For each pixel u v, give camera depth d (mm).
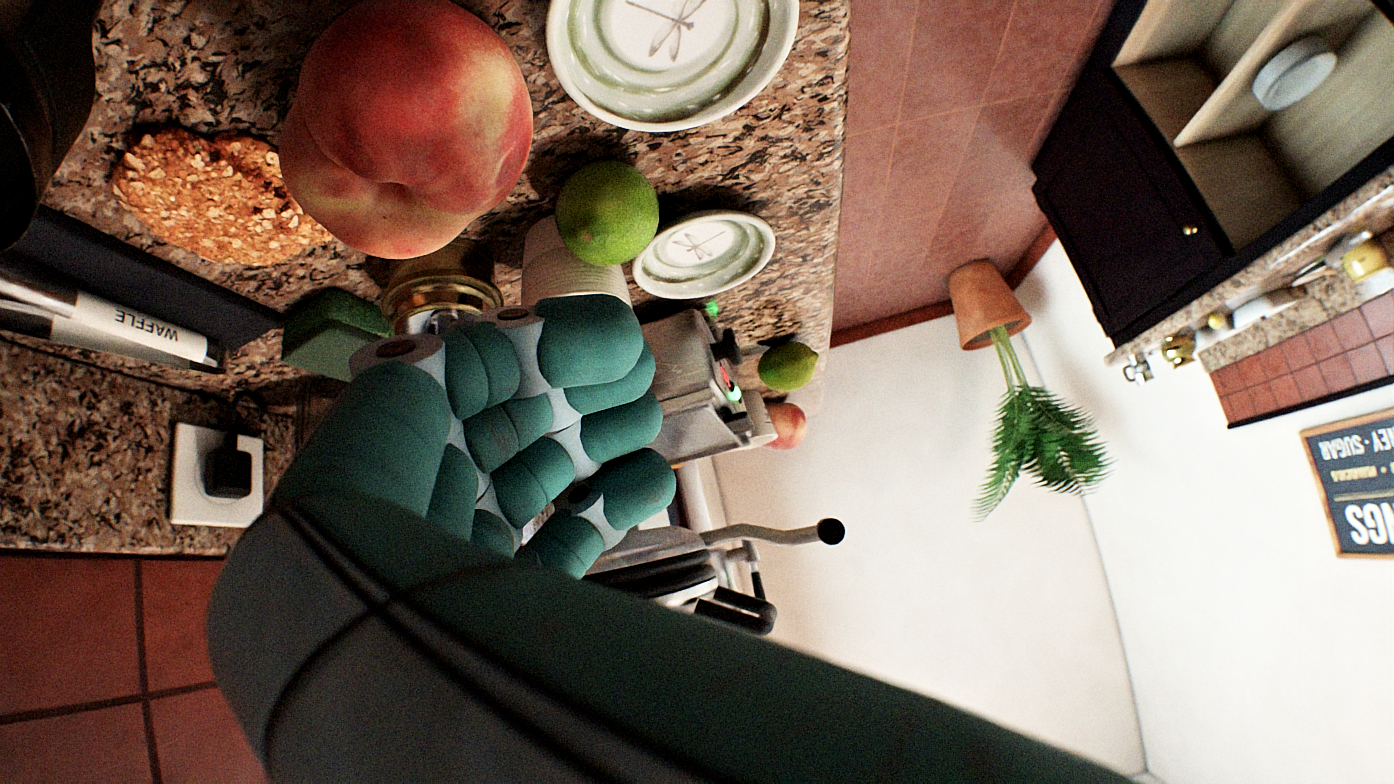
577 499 138
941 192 1846
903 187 1773
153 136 131
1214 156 976
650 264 326
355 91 105
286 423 414
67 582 199
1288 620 1161
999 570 2604
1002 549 2628
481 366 81
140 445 267
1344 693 899
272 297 258
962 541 2694
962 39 1120
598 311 95
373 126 111
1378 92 574
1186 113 1019
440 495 79
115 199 151
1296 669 1112
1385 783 689
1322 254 737
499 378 85
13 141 74
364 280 275
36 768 140
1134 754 2125
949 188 1826
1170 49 1027
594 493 139
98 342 194
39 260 145
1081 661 2357
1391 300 702
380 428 54
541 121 207
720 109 200
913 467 2859
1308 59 614
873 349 3080
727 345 401
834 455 2979
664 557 415
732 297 427
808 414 980
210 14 109
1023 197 1976
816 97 228
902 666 2596
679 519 2445
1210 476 1527
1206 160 979
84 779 163
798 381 535
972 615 2578
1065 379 2522
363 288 282
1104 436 2253
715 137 244
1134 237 1248
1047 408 2218
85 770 166
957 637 2567
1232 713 1433
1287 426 1125
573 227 219
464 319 268
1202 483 1579
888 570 2750
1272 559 1236
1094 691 2291
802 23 185
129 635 229
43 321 164
